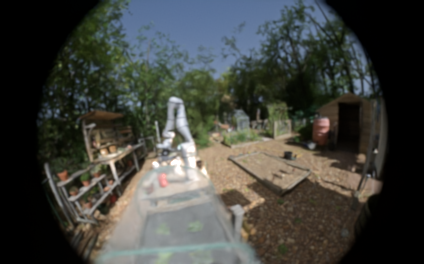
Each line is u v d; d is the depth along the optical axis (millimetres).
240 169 2375
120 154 1766
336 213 651
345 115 3101
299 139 3782
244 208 1236
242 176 2069
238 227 535
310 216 813
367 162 571
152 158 3691
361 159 1279
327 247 369
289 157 2337
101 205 1029
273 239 731
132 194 1589
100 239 572
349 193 760
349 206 597
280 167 2023
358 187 666
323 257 304
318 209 842
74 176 766
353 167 1212
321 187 1198
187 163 782
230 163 2807
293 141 3888
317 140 2620
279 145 3926
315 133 2678
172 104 781
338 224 508
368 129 1208
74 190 638
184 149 749
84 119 1168
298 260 416
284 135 5269
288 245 610
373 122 460
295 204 1091
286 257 501
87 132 1277
